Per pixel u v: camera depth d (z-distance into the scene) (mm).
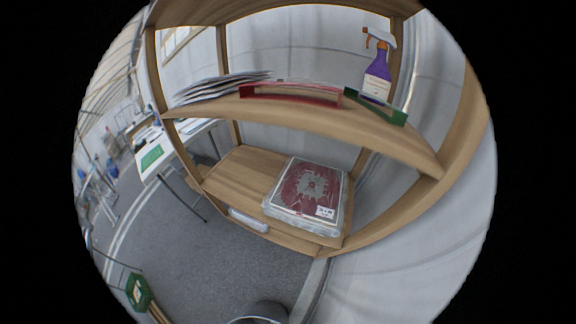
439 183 66
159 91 201
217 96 217
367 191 619
